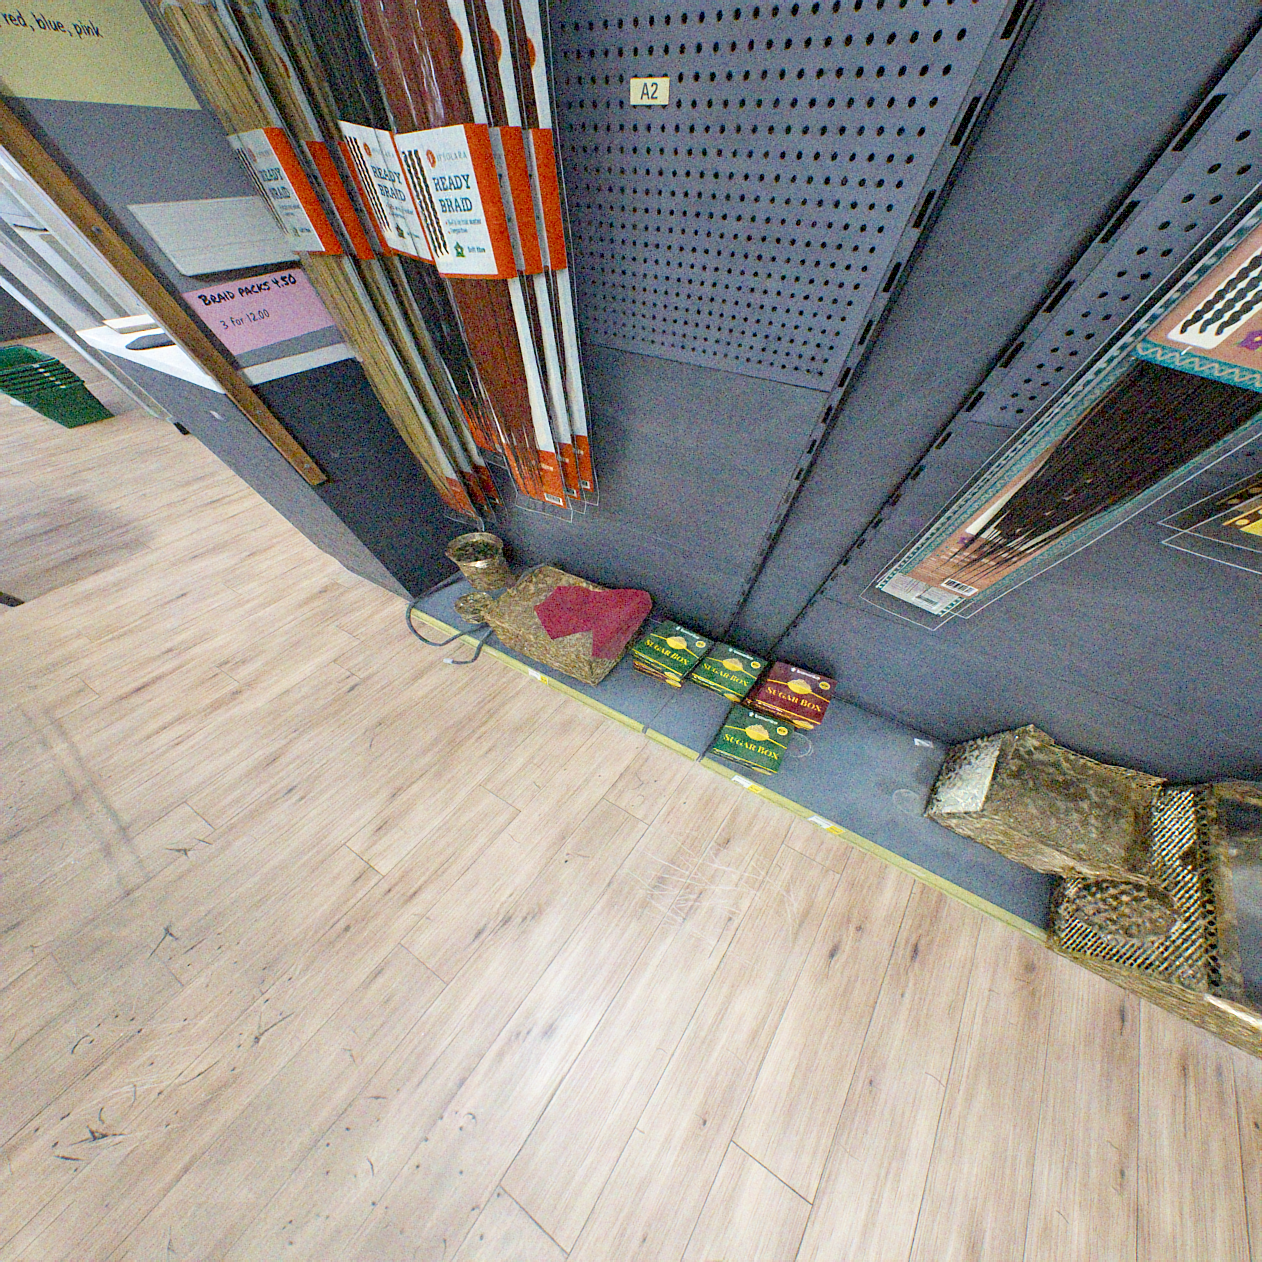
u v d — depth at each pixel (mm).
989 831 760
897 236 360
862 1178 649
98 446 2087
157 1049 733
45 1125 677
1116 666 592
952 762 911
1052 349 405
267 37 433
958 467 484
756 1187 642
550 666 1087
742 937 840
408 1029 751
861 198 352
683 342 523
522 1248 606
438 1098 699
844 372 509
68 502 1780
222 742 1097
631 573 1055
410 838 953
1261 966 520
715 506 724
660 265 466
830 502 636
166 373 768
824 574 764
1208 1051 741
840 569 702
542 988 789
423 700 1181
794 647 962
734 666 1031
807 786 908
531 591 1035
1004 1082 715
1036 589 558
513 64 372
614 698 1044
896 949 830
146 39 486
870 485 582
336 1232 613
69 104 474
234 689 1199
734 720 937
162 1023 754
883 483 571
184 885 891
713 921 857
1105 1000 783
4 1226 615
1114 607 526
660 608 1131
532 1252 604
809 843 952
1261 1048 590
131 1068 718
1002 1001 781
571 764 1066
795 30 302
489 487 1041
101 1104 692
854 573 692
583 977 799
